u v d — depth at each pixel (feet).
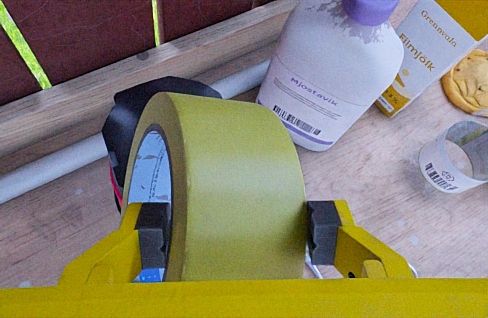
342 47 1.181
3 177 1.458
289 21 1.247
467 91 1.931
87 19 1.276
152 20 1.446
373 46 1.155
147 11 1.391
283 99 1.505
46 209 1.509
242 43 1.779
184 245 0.463
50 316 0.348
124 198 0.764
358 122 1.843
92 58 1.452
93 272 0.420
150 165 0.733
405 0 2.171
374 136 1.827
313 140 1.646
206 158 0.504
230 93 1.732
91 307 0.355
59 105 1.453
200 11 1.551
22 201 1.508
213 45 1.661
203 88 1.019
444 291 0.374
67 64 1.410
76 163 1.524
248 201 0.504
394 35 1.215
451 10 1.348
